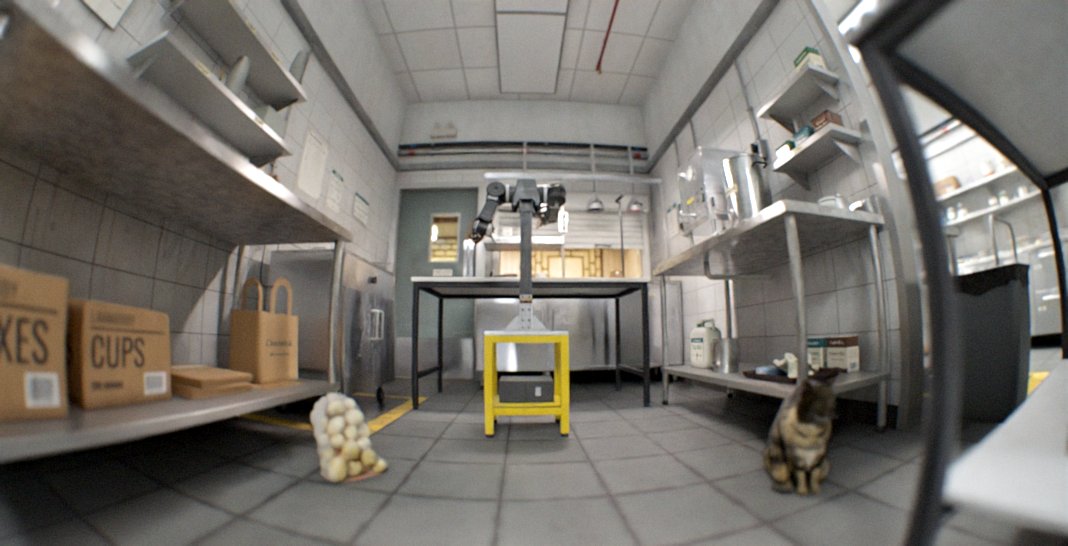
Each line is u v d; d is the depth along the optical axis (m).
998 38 0.170
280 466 0.861
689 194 2.162
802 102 1.390
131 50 0.545
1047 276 1.002
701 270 2.077
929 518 0.201
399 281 3.644
